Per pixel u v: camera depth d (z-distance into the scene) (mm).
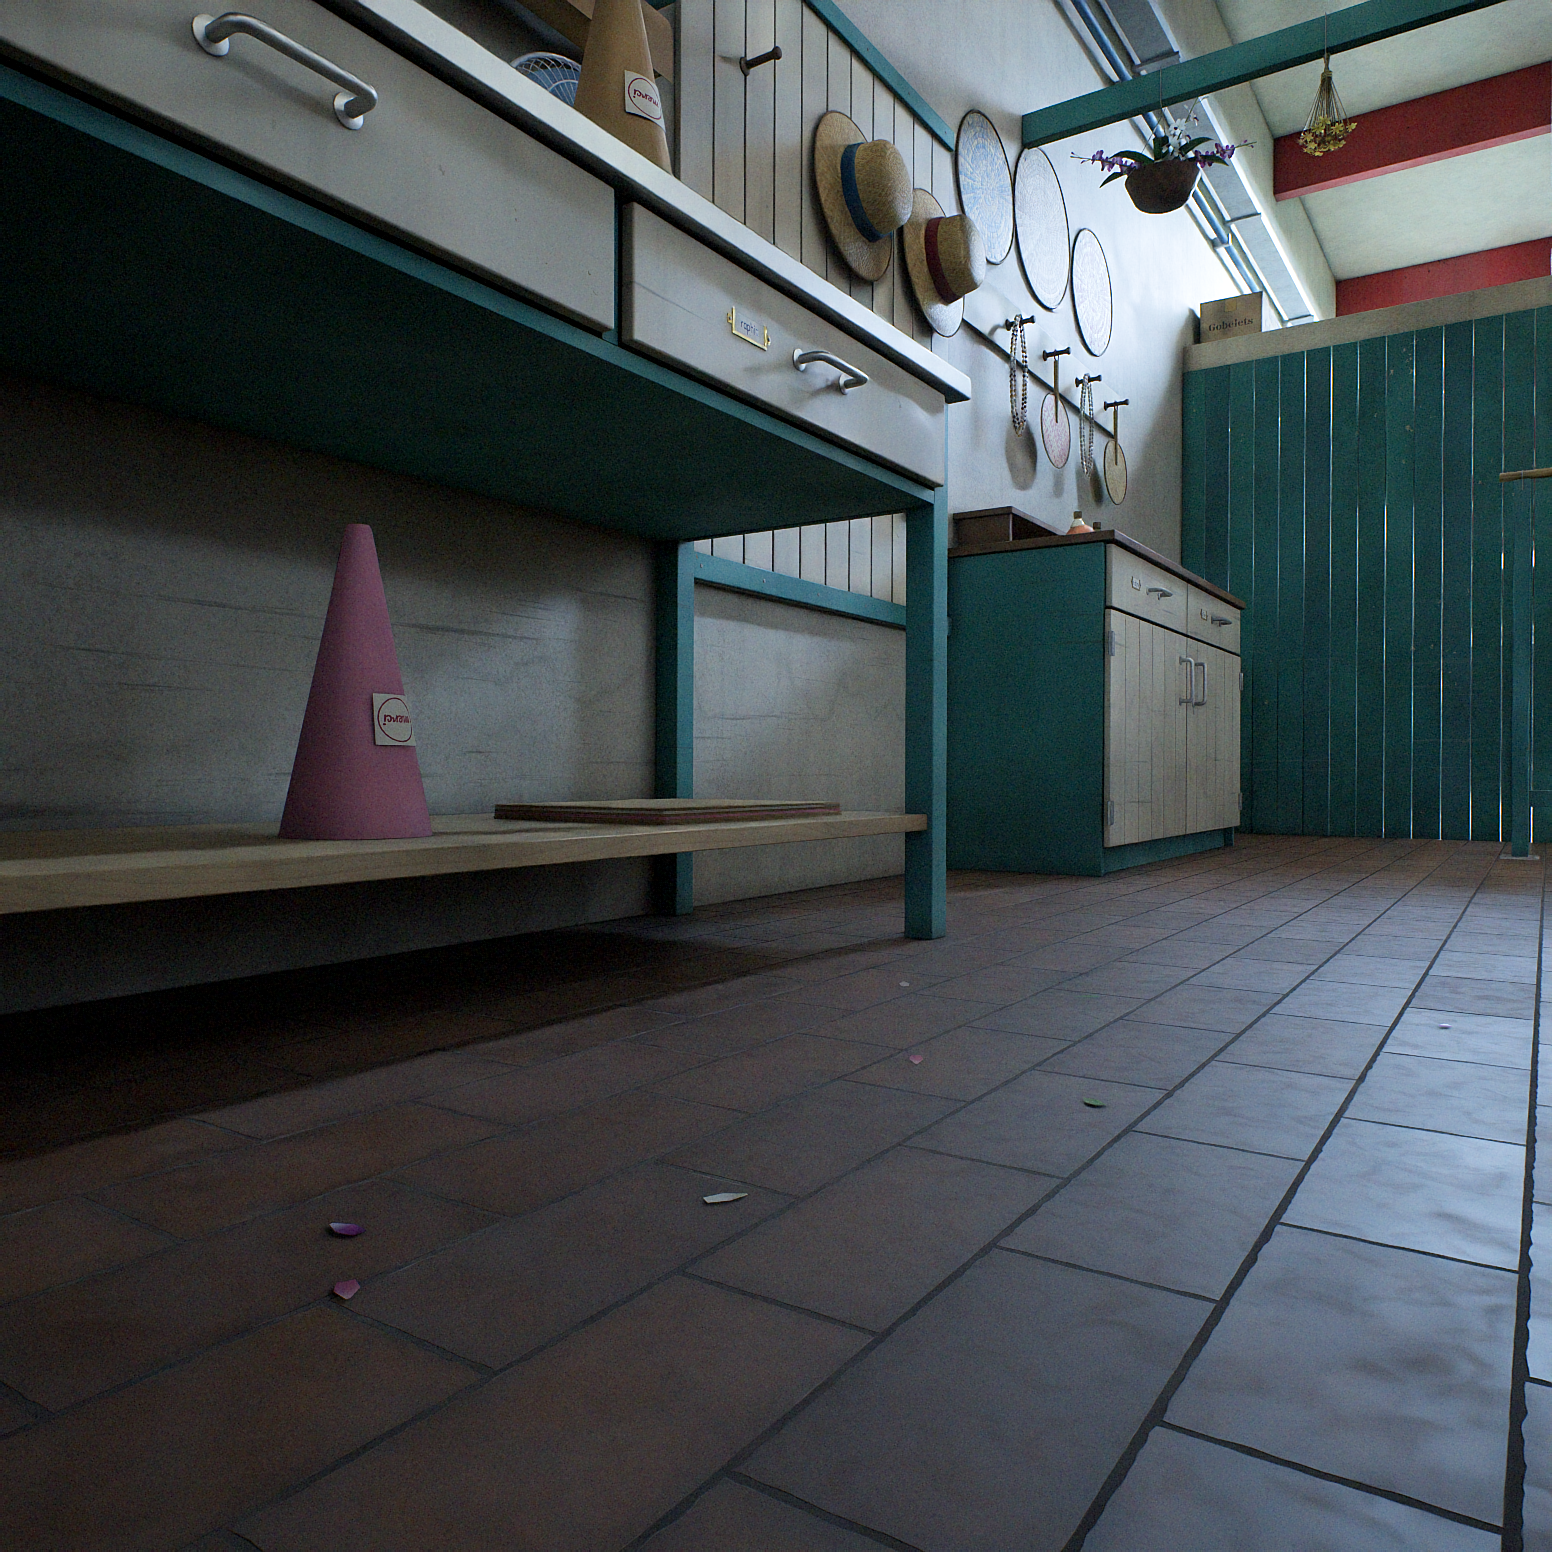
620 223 1228
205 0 795
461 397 1279
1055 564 2928
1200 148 5020
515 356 1151
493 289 1063
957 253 2841
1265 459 4881
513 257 1032
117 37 746
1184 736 3434
